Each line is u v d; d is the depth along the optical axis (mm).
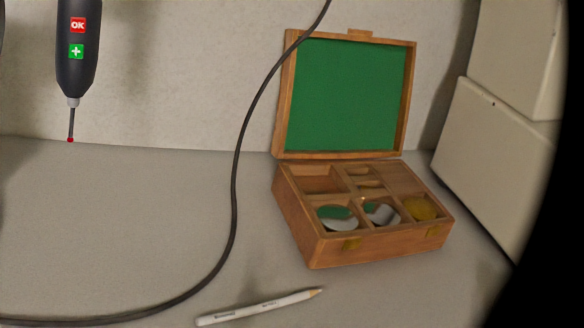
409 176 424
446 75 520
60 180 523
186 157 575
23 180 520
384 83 483
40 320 318
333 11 526
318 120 496
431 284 291
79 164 558
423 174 483
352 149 491
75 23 345
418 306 271
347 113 491
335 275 341
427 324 246
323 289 327
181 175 534
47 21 578
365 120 488
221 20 550
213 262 384
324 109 495
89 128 610
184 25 558
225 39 556
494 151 340
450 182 418
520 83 317
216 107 581
